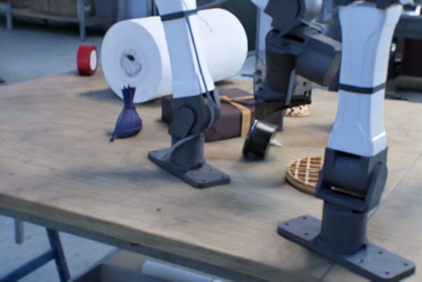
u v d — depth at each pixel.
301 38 1.087
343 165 0.930
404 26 3.672
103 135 1.455
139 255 2.222
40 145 1.377
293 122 1.600
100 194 1.139
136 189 1.164
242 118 1.456
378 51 0.874
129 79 1.712
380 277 0.881
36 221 1.192
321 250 0.953
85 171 1.242
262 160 1.331
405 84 4.754
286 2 1.048
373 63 0.874
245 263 0.938
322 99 1.826
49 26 8.617
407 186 1.222
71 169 1.250
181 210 1.084
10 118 1.556
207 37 1.793
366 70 0.878
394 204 1.140
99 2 8.284
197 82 1.183
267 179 1.231
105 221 1.043
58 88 1.848
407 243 1.001
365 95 0.888
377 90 0.897
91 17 7.972
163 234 0.999
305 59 1.067
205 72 1.207
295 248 0.970
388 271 0.895
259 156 1.353
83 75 2.015
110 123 1.543
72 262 2.706
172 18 1.174
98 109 1.656
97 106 1.682
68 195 1.131
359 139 0.906
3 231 2.960
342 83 0.901
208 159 1.326
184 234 1.001
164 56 1.644
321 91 1.916
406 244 0.998
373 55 0.871
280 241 0.989
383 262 0.918
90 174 1.227
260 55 7.212
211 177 1.201
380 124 0.925
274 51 1.081
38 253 2.773
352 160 0.927
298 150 1.398
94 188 1.164
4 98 1.725
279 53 1.080
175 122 1.207
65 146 1.376
